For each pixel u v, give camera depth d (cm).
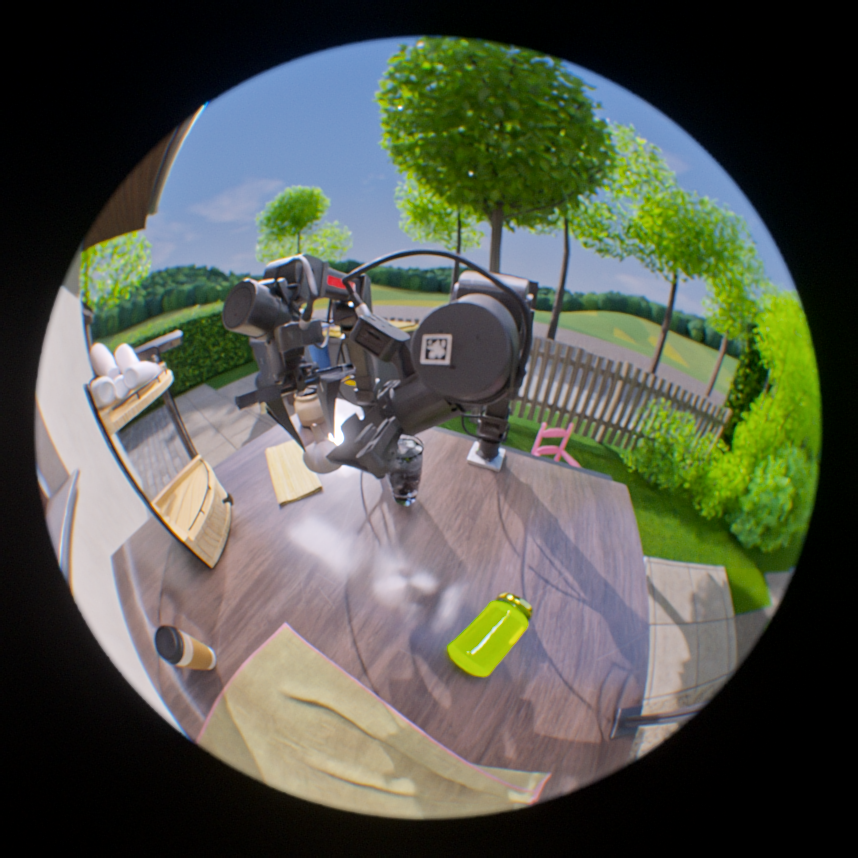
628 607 24.8
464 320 12.9
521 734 10.3
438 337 13.6
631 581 29.4
